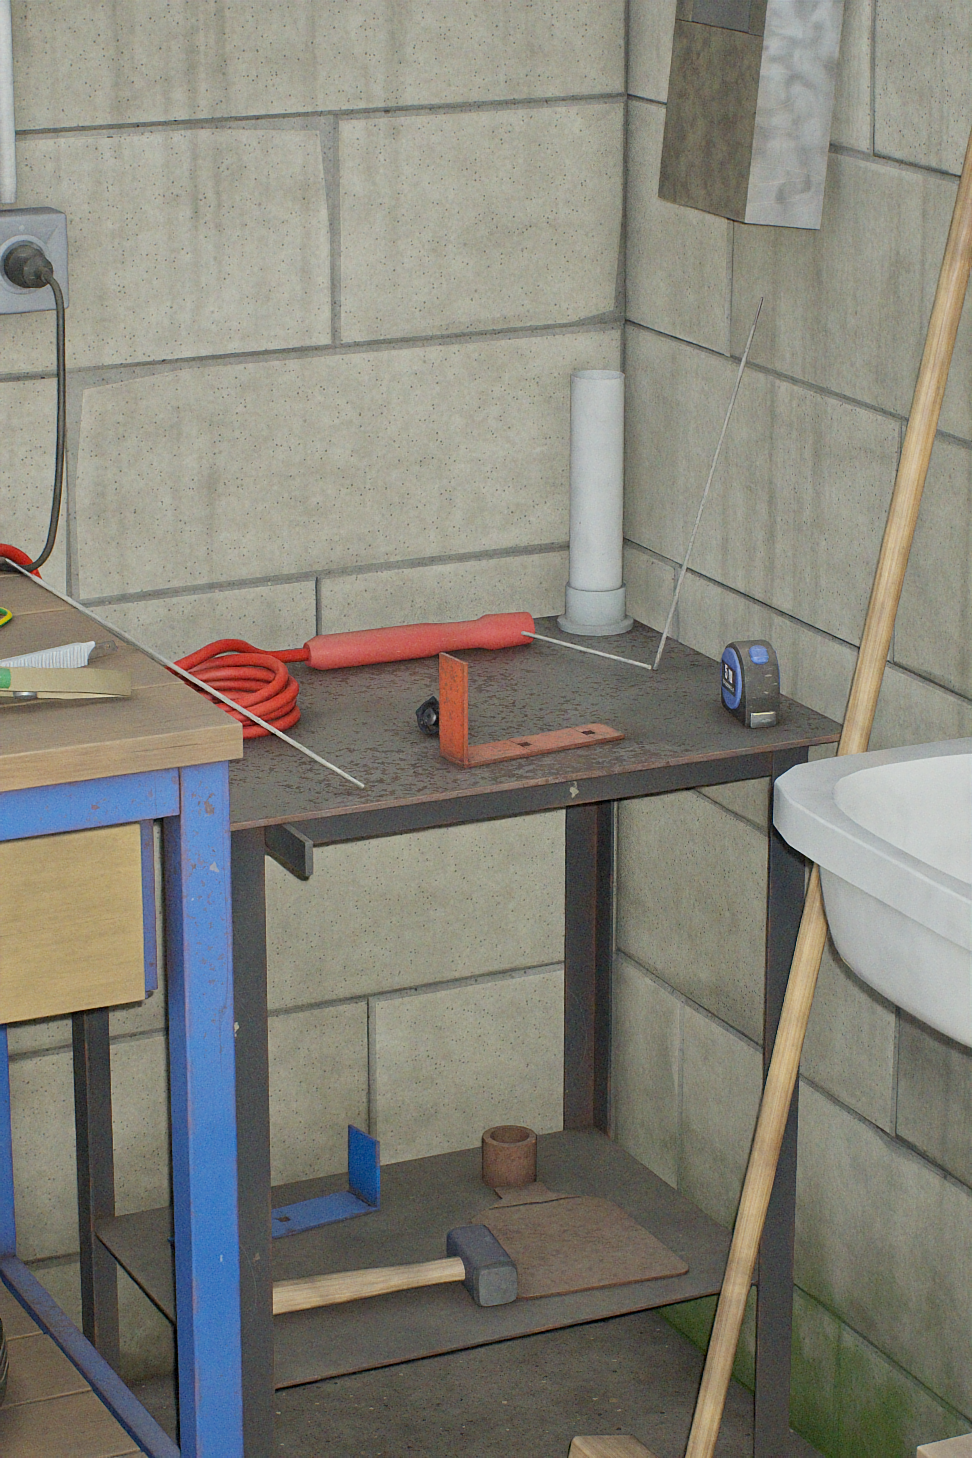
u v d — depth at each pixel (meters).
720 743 3.109
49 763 2.660
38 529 3.269
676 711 3.199
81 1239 3.418
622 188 3.433
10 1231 3.392
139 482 3.299
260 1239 3.052
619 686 3.273
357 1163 3.454
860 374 3.103
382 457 3.399
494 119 3.356
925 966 2.515
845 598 3.175
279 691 3.143
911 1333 3.230
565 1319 3.222
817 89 3.055
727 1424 3.466
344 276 3.332
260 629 3.391
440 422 3.415
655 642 3.411
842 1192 3.310
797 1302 3.417
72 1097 3.434
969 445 2.971
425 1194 3.475
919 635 3.072
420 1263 3.265
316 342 3.339
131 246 3.236
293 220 3.297
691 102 3.160
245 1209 3.038
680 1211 3.439
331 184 3.307
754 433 3.281
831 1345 3.368
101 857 2.712
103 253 3.227
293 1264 3.328
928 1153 3.169
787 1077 2.994
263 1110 3.020
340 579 3.415
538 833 3.579
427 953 3.560
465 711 3.028
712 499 3.367
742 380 3.289
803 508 3.220
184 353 3.285
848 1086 3.278
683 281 3.365
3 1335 3.048
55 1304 3.303
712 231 3.304
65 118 3.178
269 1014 3.507
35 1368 3.140
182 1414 2.902
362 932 3.522
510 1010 3.620
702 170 3.147
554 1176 3.515
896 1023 3.192
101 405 3.264
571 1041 3.600
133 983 2.751
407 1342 3.179
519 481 3.468
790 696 3.282
